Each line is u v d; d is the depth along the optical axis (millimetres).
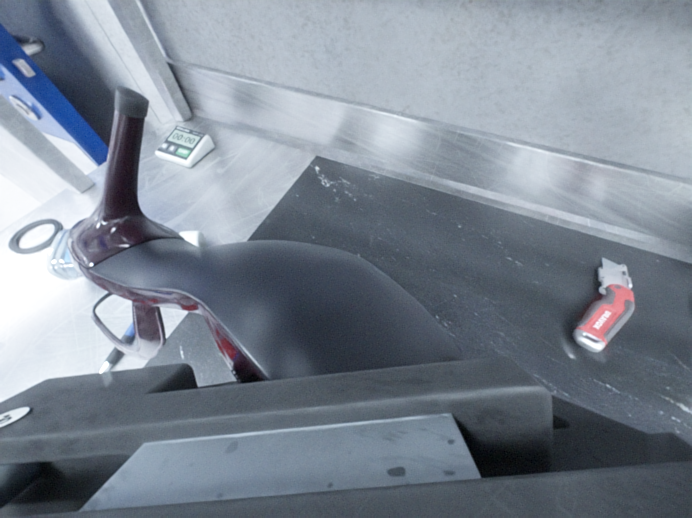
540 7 267
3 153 849
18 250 365
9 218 1562
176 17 431
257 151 504
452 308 331
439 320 322
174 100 520
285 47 398
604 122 317
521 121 351
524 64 305
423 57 339
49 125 554
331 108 430
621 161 341
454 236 395
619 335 315
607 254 382
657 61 264
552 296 343
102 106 715
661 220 363
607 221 394
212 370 286
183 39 457
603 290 336
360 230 399
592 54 278
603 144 335
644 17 246
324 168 478
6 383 277
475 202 436
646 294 346
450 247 384
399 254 375
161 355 294
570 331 317
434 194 445
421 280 352
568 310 332
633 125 309
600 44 270
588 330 299
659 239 384
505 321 323
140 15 424
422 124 391
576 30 269
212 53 456
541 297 341
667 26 245
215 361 291
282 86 442
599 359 299
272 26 382
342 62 383
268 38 398
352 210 421
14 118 340
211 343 302
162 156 478
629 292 318
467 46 313
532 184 396
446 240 391
